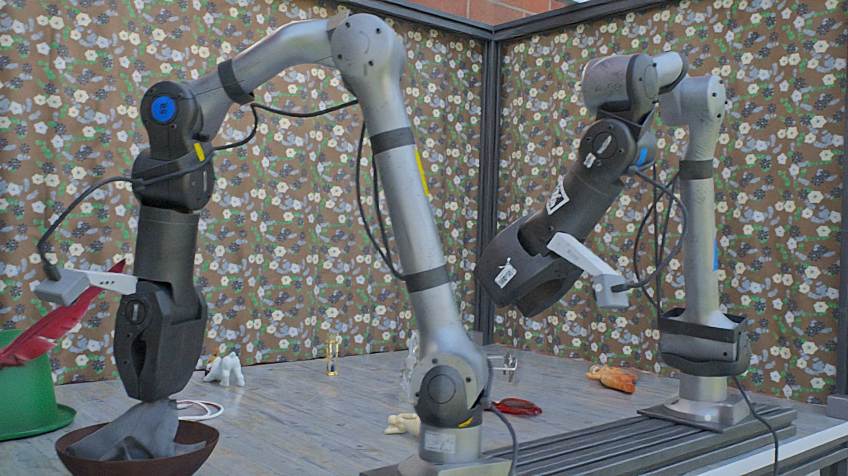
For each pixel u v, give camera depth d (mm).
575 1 1771
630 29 1735
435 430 741
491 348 1952
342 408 1245
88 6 1385
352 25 754
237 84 801
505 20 2137
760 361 1480
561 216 882
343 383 1448
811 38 1418
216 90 805
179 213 812
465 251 2028
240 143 857
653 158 865
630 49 1734
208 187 838
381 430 1115
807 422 1249
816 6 1414
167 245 811
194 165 805
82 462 777
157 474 794
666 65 915
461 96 1998
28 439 1013
